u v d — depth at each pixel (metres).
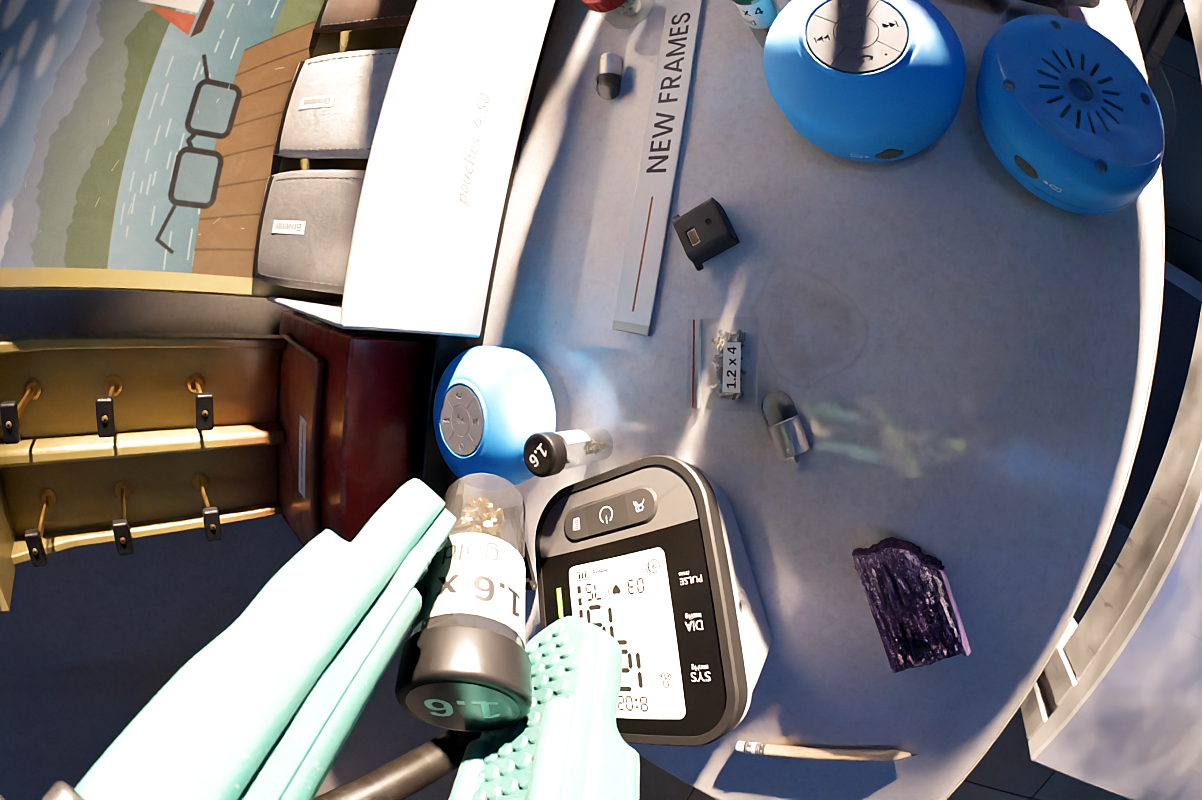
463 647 0.061
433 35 0.176
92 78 0.120
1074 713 0.104
